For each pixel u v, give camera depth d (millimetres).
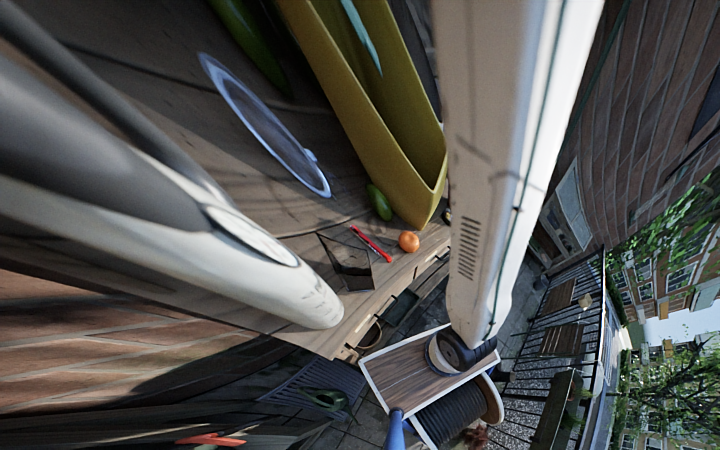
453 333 328
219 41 297
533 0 78
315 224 304
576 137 1219
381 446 1029
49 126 136
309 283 210
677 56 1061
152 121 258
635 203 1323
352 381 928
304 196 303
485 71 90
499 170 101
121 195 145
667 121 1131
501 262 174
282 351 702
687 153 1175
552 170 1323
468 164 111
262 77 310
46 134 136
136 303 464
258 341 619
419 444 1212
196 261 168
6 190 149
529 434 2030
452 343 326
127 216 152
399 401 458
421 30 492
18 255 220
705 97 1095
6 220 221
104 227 156
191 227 158
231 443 441
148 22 275
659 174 1226
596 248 1718
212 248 166
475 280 201
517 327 1943
